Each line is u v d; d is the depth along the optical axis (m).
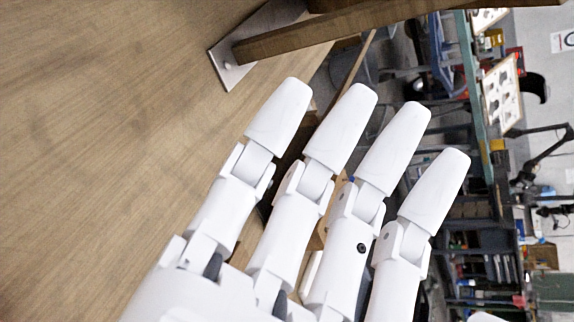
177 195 0.307
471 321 0.120
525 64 6.025
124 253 0.260
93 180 0.248
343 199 0.140
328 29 0.345
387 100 3.932
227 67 0.373
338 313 0.115
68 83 0.242
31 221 0.214
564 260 7.710
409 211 0.141
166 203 0.296
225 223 0.112
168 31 0.321
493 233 4.692
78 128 0.244
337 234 0.130
